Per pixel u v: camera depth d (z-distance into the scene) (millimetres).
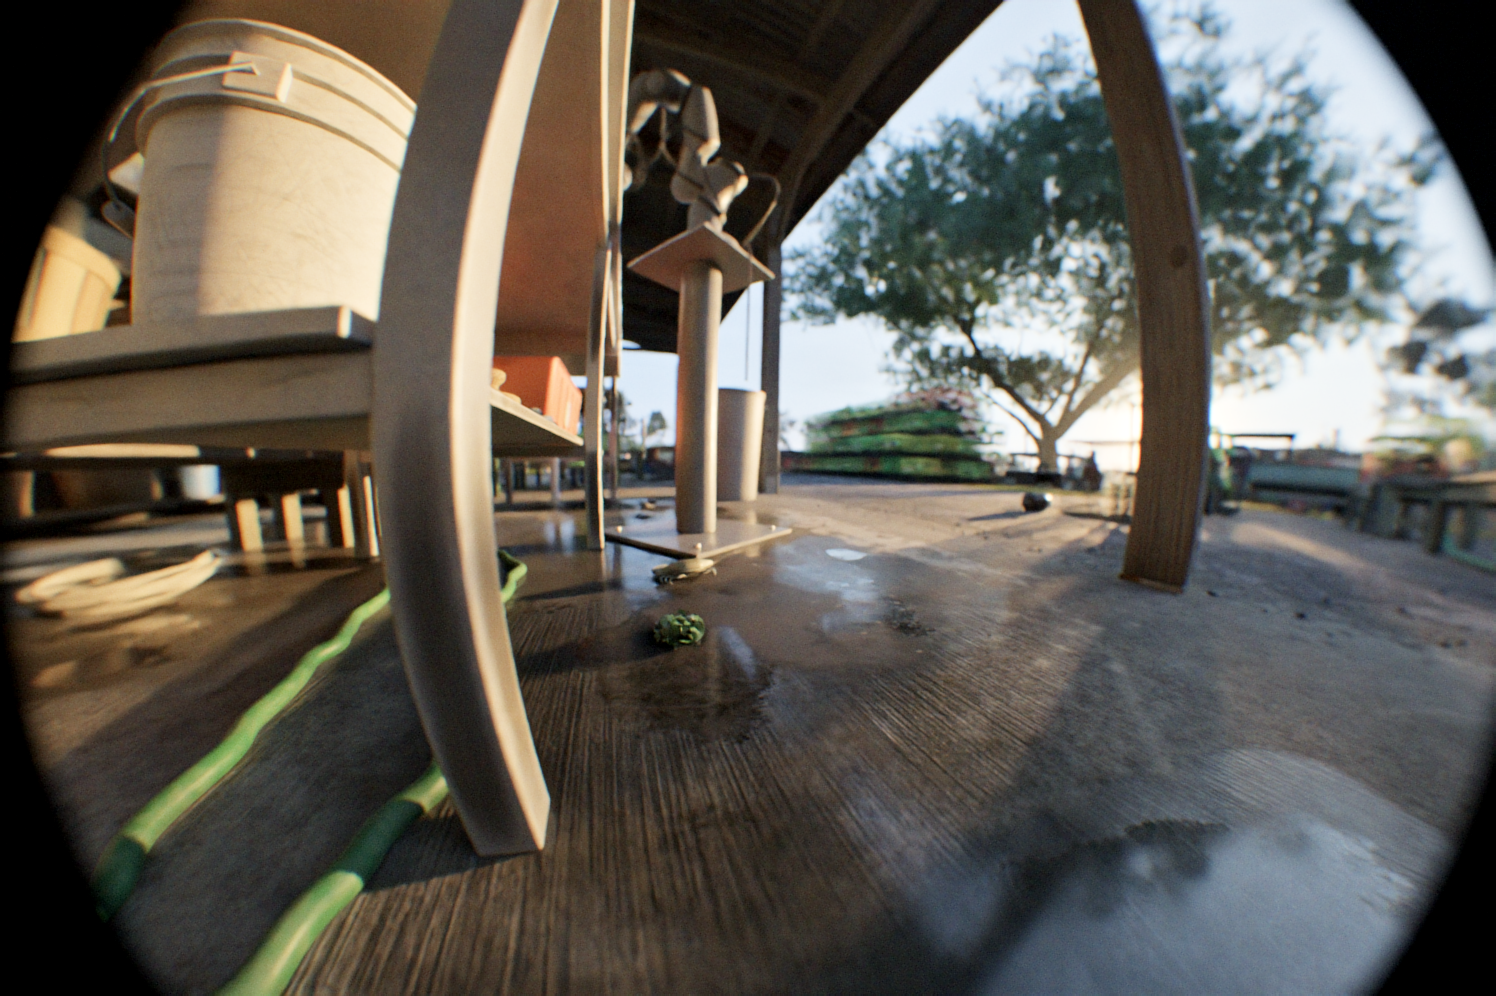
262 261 104
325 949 63
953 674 349
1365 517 1431
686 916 126
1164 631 382
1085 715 253
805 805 199
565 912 118
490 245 123
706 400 1008
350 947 69
